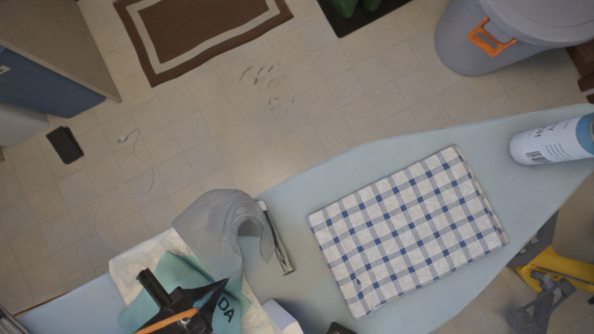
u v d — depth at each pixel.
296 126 1.545
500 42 1.118
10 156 1.532
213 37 1.577
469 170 0.620
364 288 0.592
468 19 1.202
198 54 1.567
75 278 1.480
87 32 1.549
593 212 1.507
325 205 0.618
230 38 1.575
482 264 0.607
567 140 0.489
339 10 1.537
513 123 0.632
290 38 1.585
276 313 0.495
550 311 1.222
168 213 1.507
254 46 1.582
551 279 1.278
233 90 1.561
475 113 1.551
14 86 1.156
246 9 1.593
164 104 1.555
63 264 1.486
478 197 0.611
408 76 1.568
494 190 0.620
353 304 0.581
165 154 1.533
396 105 1.554
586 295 1.473
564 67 1.572
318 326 0.597
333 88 1.562
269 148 1.535
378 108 1.553
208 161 1.530
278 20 1.583
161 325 0.287
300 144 1.537
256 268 0.607
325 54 1.578
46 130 1.543
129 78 1.567
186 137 1.540
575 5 1.038
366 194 0.615
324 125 1.546
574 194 1.515
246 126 1.545
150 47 1.571
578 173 0.623
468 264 0.607
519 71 1.570
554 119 0.633
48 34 1.189
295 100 1.557
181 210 1.508
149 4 1.592
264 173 1.524
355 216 0.610
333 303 0.601
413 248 0.605
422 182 0.616
